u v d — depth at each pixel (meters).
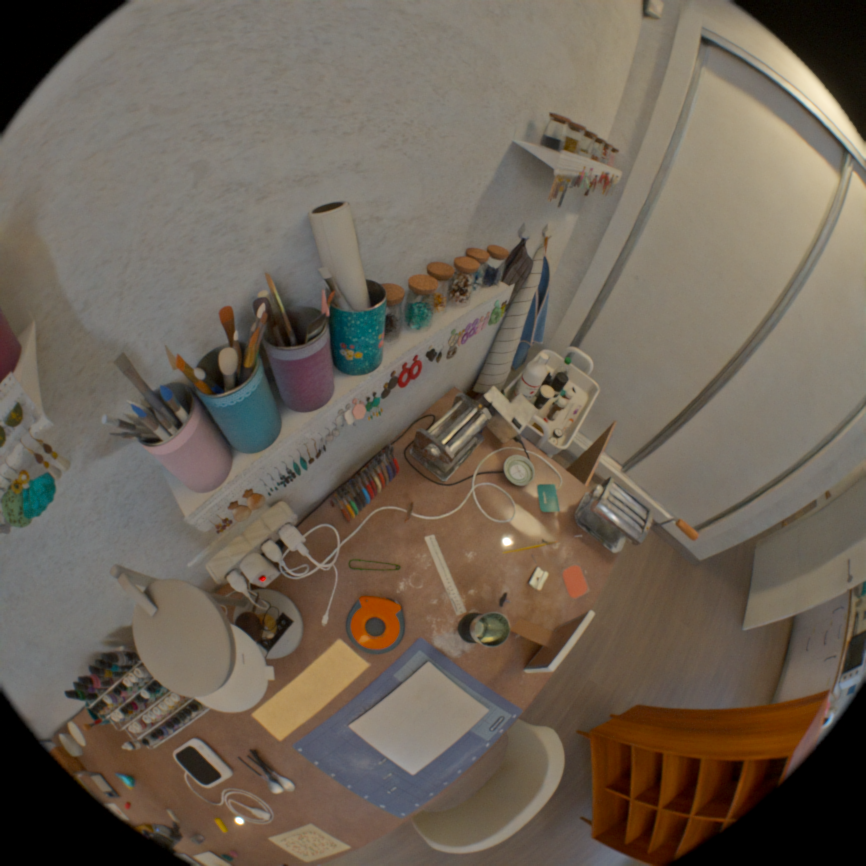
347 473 0.833
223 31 0.066
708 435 1.116
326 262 0.317
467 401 0.866
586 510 0.840
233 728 0.368
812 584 0.699
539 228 0.808
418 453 0.868
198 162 0.157
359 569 0.680
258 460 0.332
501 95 0.329
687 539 1.434
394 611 0.618
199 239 0.210
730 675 0.927
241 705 0.308
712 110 0.386
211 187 0.184
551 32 0.238
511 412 0.872
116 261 0.151
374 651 0.554
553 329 1.425
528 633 0.594
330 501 0.700
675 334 1.058
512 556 0.753
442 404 1.010
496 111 0.354
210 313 0.270
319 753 0.383
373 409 0.726
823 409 0.573
